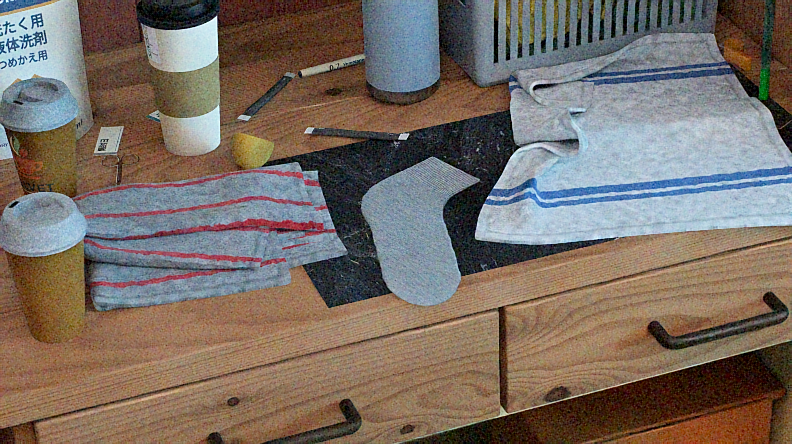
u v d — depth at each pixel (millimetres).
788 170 1870
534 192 1827
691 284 1819
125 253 1742
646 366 1850
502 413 1843
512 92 2023
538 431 2137
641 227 1791
